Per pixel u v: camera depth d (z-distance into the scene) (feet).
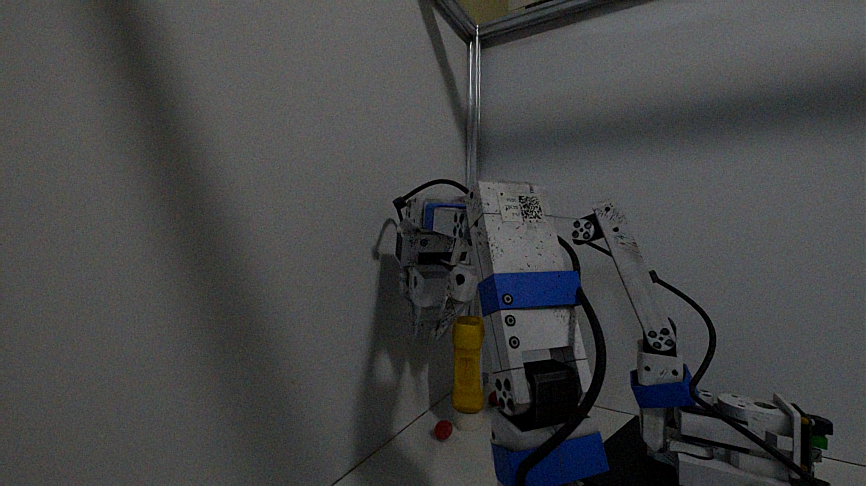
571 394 0.644
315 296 1.146
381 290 1.435
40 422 0.624
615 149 1.767
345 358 1.264
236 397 0.925
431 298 1.254
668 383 0.999
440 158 1.841
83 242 0.669
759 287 1.494
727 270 1.547
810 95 1.417
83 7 0.666
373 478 1.251
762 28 1.490
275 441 1.025
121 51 0.715
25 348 0.608
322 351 1.173
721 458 1.018
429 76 1.740
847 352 1.366
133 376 0.737
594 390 0.550
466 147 2.108
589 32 1.827
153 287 0.766
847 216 1.366
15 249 0.597
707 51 1.583
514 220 0.741
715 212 1.568
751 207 1.507
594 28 1.815
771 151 1.476
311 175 1.127
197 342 0.843
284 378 1.049
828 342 1.391
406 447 1.439
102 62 0.690
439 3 1.793
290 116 1.058
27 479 0.611
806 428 0.909
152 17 0.760
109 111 0.700
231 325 0.912
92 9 0.677
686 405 0.972
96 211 0.685
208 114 0.859
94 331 0.684
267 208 0.996
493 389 2.006
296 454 1.088
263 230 0.987
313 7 1.128
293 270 1.073
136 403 0.742
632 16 1.730
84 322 0.672
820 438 0.895
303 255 1.104
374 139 1.389
